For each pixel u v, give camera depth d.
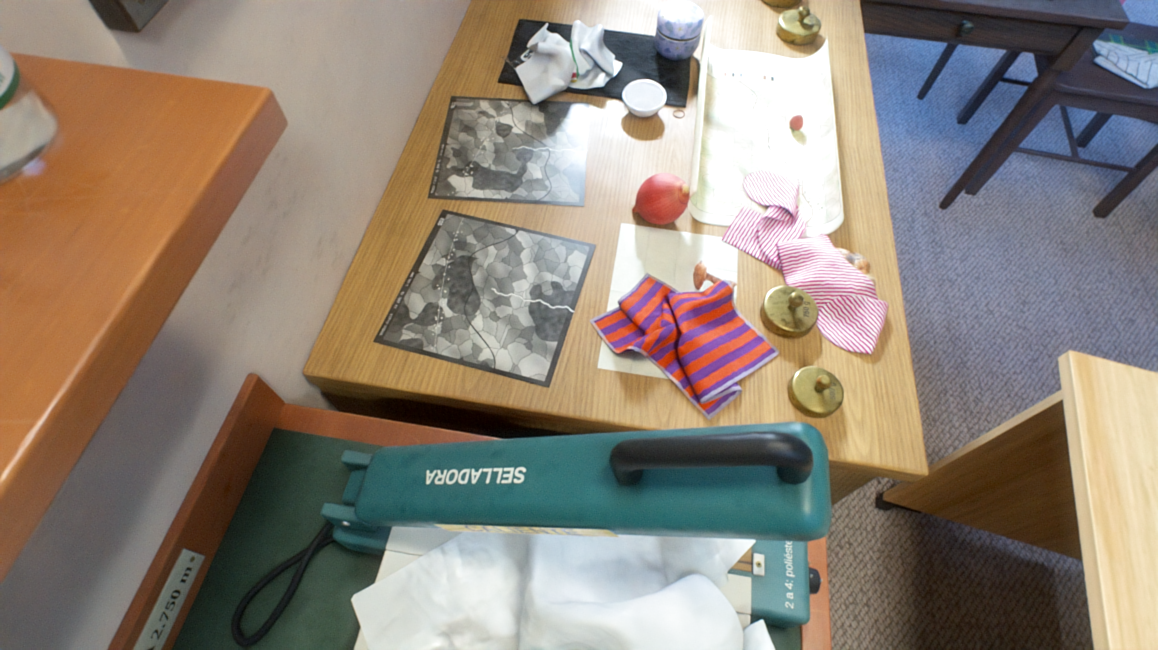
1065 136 2.300
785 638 0.563
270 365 0.652
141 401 0.478
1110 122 2.351
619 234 0.839
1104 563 0.753
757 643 0.477
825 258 0.789
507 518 0.406
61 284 0.209
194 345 0.529
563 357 0.734
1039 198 2.123
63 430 0.190
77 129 0.249
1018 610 1.415
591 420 0.695
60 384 0.190
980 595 1.430
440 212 0.850
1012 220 2.064
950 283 1.914
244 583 0.573
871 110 0.995
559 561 0.509
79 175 0.236
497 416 0.753
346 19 0.699
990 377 1.740
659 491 0.354
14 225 0.222
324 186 0.707
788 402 0.712
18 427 0.182
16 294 0.206
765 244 0.829
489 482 0.425
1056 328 1.836
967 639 1.379
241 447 0.602
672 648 0.423
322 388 0.768
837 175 0.858
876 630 1.383
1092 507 0.789
